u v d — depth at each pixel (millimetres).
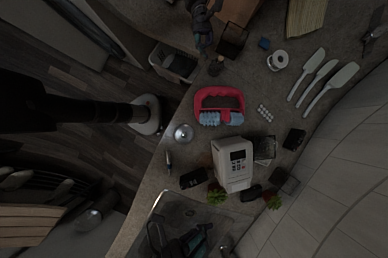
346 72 372
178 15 316
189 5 196
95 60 995
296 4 330
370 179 282
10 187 1056
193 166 389
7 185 1005
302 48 361
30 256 865
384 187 269
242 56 351
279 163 417
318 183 333
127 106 618
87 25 561
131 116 643
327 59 374
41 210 834
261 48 350
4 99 199
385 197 265
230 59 350
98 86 1134
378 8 361
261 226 415
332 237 285
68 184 1063
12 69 1072
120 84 1159
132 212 401
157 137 1273
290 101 386
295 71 371
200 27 207
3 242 846
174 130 369
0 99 197
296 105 383
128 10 304
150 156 1295
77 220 945
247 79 363
